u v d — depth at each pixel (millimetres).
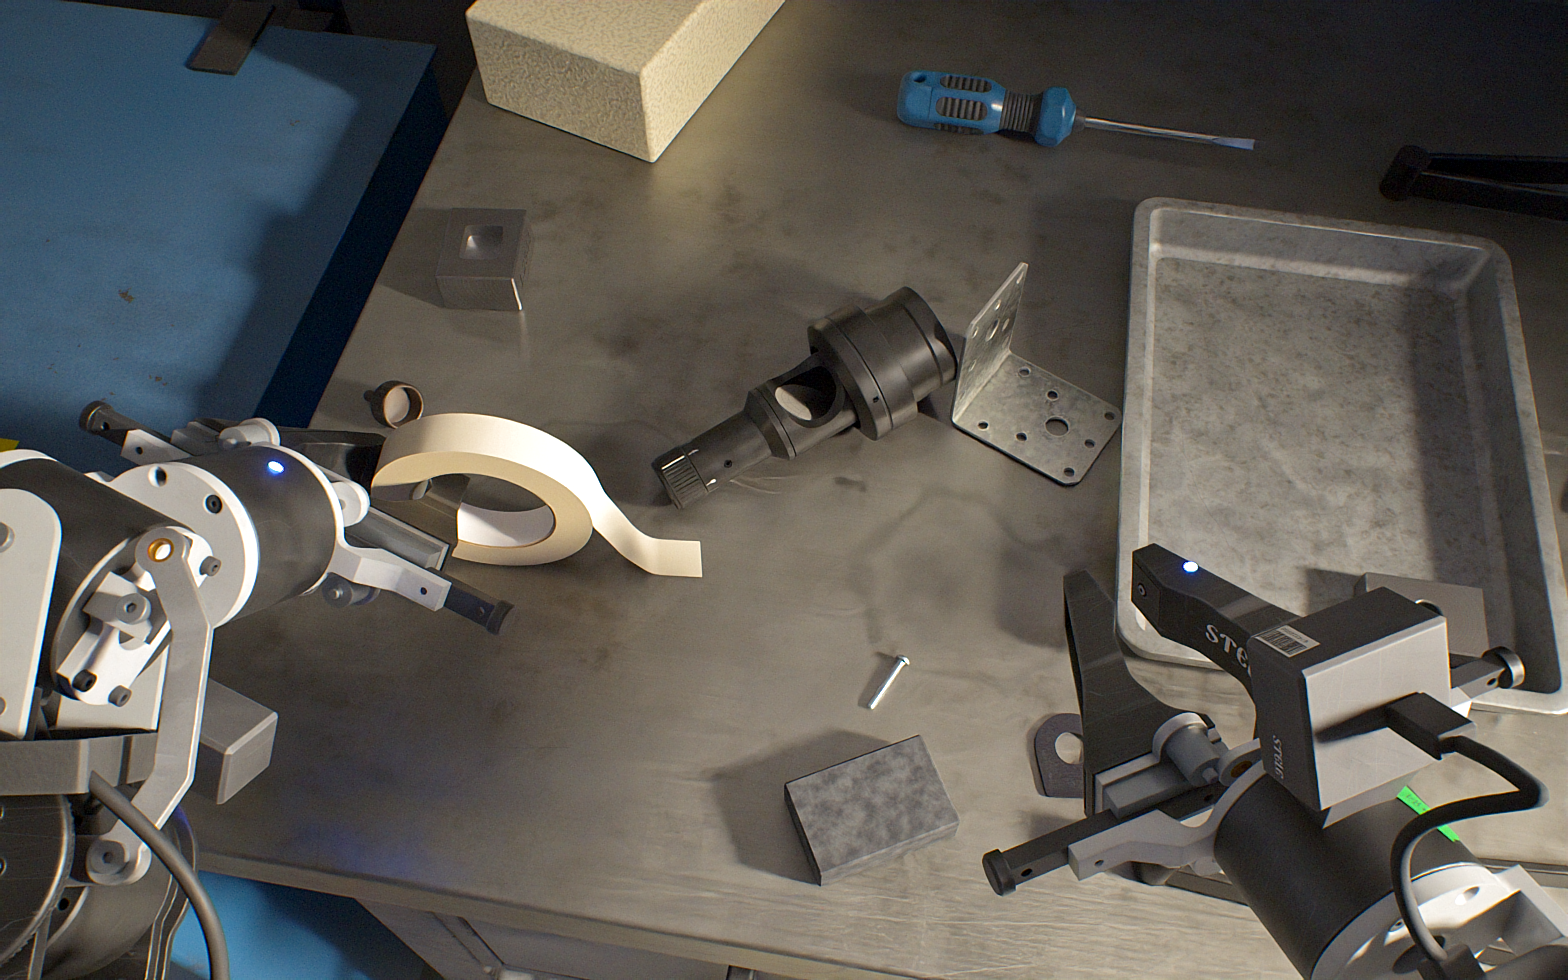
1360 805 331
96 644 340
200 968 721
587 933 518
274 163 781
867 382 567
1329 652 304
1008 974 486
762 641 560
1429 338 649
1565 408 631
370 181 774
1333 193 710
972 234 692
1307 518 591
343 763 529
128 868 309
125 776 326
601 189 709
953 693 548
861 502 599
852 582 576
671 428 622
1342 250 663
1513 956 472
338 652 557
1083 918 497
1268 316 656
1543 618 540
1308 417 622
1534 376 641
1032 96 715
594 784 525
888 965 487
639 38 680
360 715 541
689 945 504
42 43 840
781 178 714
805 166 719
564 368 641
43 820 298
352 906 927
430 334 653
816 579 577
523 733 537
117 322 713
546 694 546
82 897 314
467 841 512
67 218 755
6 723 309
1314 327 653
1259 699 322
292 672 551
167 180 773
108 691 355
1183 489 599
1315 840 334
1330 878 327
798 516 595
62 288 726
